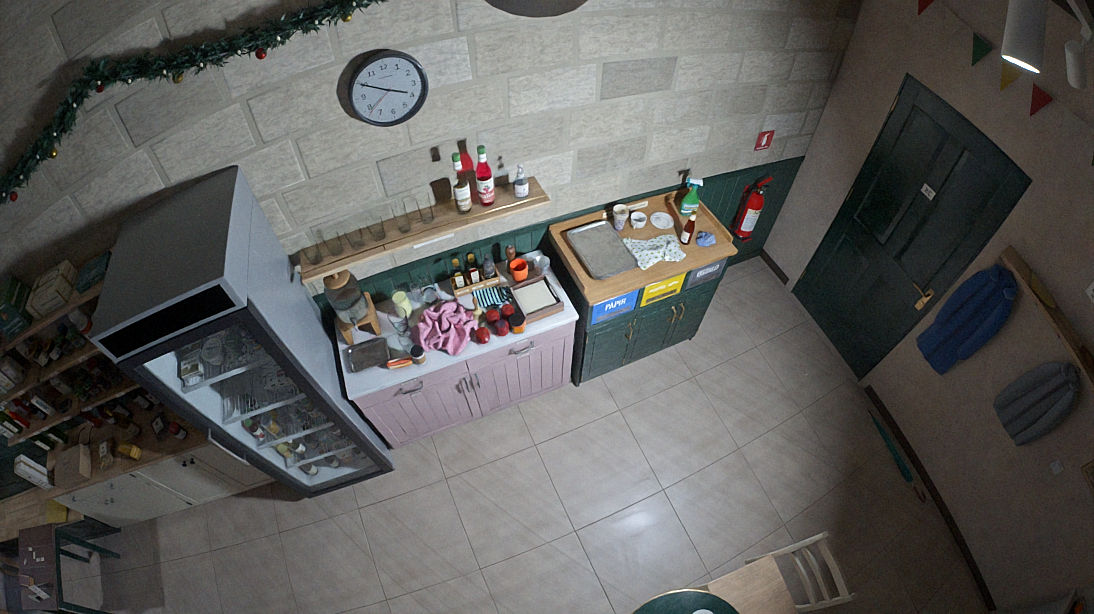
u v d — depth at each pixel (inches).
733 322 134.23
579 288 91.59
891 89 80.14
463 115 68.82
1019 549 66.48
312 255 73.28
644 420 116.17
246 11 40.84
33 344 47.05
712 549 96.34
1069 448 53.67
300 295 74.74
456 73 62.48
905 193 88.17
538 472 108.04
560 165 85.81
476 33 58.50
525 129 75.97
